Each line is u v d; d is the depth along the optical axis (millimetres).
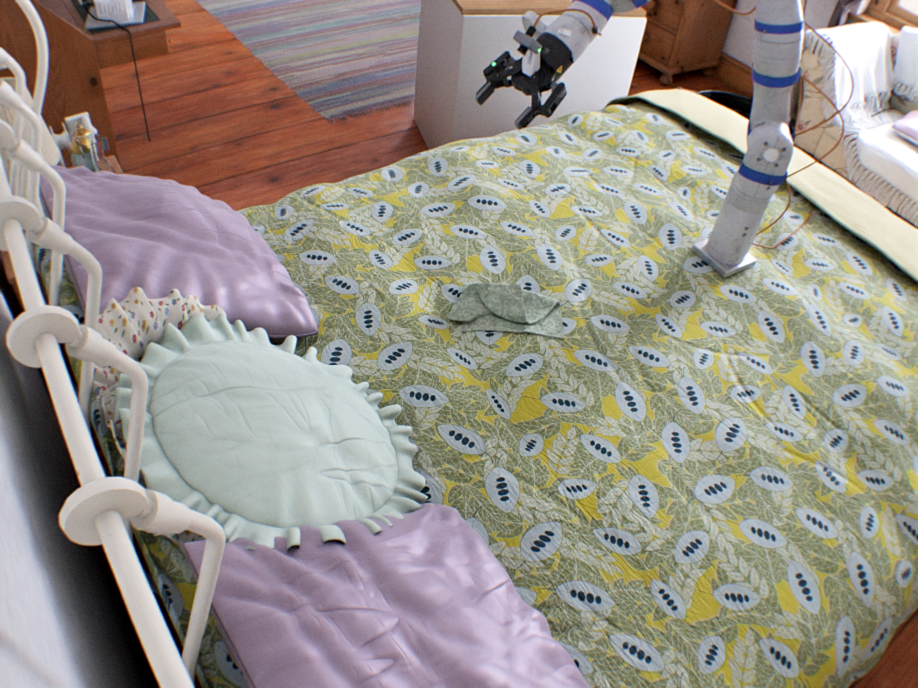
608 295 1480
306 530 858
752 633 1012
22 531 755
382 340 1326
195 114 3326
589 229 1630
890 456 1271
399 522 928
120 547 481
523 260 1512
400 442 1135
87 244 1096
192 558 775
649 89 3983
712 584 1053
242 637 713
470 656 762
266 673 684
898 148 2900
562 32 1151
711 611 1028
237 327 1148
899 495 1223
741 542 1106
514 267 1499
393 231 1566
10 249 694
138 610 451
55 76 2140
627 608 1016
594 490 1137
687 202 1783
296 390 1012
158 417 903
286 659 692
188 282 1126
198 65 3706
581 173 1822
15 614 565
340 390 1109
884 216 1842
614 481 1153
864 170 2964
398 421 1214
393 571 832
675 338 1415
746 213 1461
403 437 1157
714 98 2884
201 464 872
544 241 1571
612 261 1554
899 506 1212
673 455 1204
